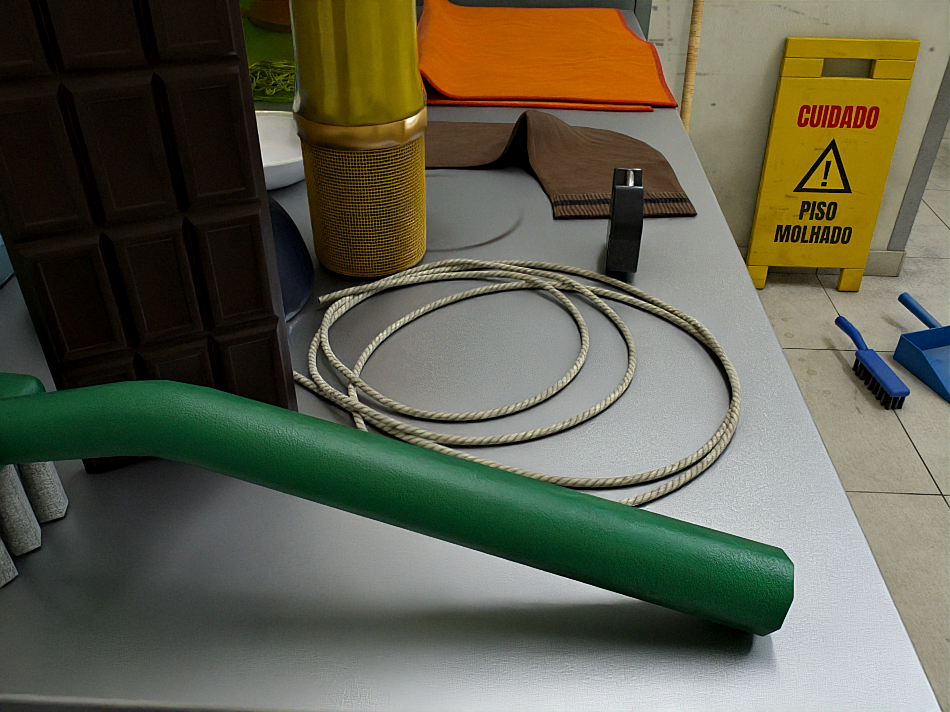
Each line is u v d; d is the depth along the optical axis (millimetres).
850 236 1979
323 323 341
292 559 247
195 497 268
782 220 1970
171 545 251
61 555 247
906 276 2115
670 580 212
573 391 315
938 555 1361
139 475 276
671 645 223
